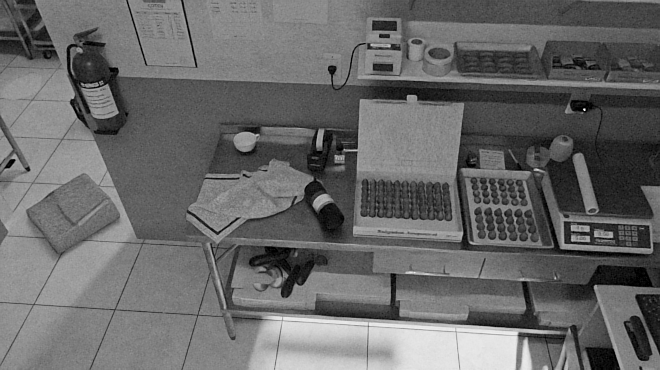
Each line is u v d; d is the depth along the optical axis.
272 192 2.111
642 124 2.261
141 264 2.992
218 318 2.743
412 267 2.049
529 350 2.603
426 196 2.135
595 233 1.913
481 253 1.948
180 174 2.701
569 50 1.928
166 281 2.909
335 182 2.200
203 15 2.053
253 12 2.027
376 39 1.859
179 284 2.894
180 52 2.176
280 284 2.399
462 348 2.614
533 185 2.144
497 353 2.594
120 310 2.781
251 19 2.048
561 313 2.359
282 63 2.181
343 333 2.677
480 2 1.930
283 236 1.996
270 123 2.415
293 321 2.727
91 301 2.821
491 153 2.321
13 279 2.926
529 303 2.448
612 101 2.190
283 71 2.209
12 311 2.781
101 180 3.478
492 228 1.981
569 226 1.924
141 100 2.377
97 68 2.127
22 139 3.783
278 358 2.583
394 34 1.849
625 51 1.914
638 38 1.983
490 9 1.946
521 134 2.350
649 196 2.061
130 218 2.990
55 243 2.985
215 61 2.199
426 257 1.997
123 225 3.200
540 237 1.980
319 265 2.480
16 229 3.183
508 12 1.949
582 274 1.999
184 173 2.694
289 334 2.675
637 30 1.961
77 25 2.127
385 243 1.969
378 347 2.621
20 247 3.085
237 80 2.259
